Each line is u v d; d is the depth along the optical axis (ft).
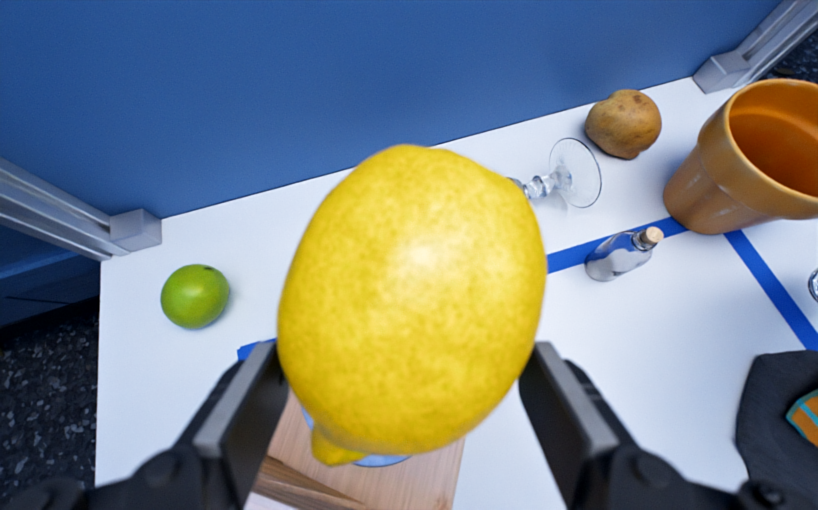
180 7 0.809
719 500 0.206
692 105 1.614
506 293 0.244
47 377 3.523
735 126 1.258
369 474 0.812
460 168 0.271
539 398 0.305
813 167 1.178
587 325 1.272
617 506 0.188
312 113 1.212
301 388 0.276
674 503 0.189
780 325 1.246
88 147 1.078
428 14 1.002
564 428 0.258
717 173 1.099
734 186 1.070
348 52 1.038
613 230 1.404
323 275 0.257
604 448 0.230
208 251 1.439
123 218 1.376
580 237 1.398
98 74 0.891
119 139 1.084
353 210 0.262
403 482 0.785
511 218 0.263
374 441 0.259
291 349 0.272
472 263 0.238
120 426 1.209
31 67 0.833
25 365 3.575
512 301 0.246
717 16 1.354
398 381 0.234
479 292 0.238
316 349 0.254
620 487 0.197
